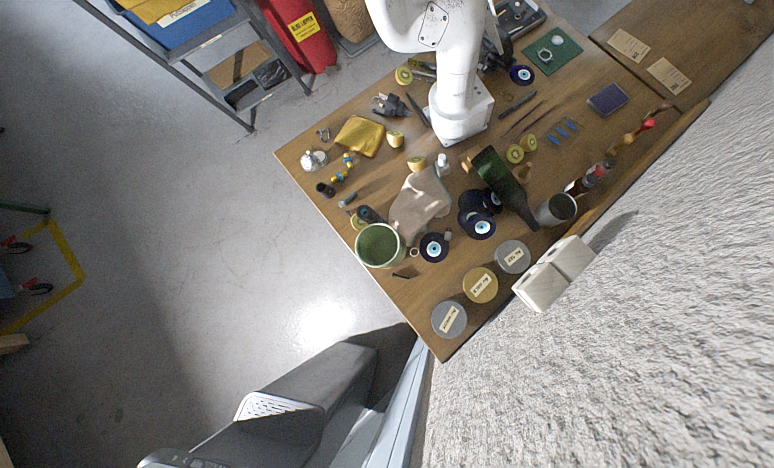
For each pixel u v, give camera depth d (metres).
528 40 0.661
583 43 0.664
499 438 0.197
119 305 1.305
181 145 1.528
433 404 0.355
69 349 1.250
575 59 0.650
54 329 1.269
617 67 0.648
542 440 0.165
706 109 0.557
